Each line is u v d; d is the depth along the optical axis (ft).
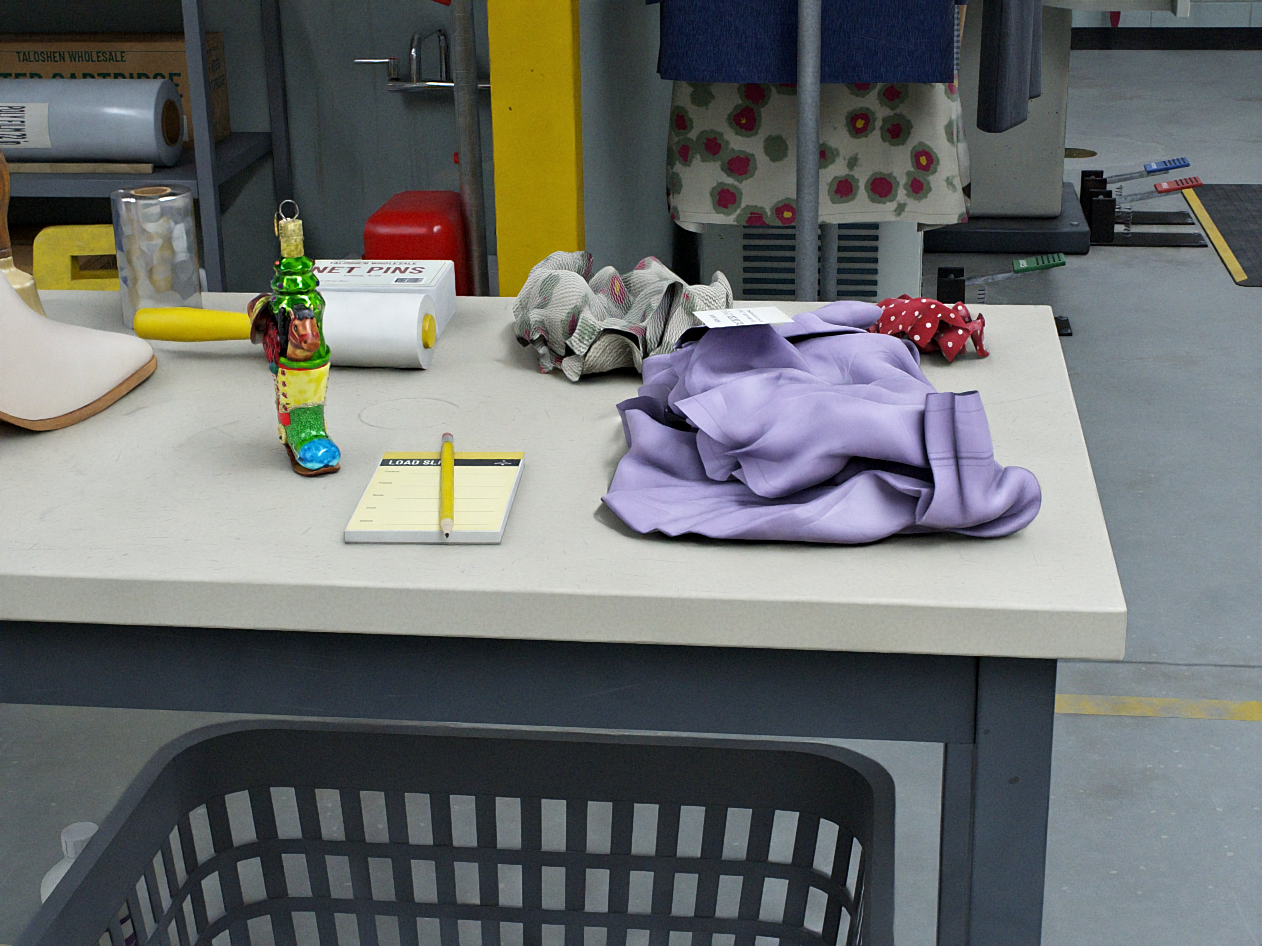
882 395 3.694
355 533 3.649
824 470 3.593
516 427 4.263
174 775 5.298
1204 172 20.408
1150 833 8.202
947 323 4.612
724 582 3.461
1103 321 15.324
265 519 3.782
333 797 8.601
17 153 11.988
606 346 4.497
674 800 5.344
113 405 4.455
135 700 3.778
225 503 3.865
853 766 5.185
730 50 9.216
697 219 10.246
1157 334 14.969
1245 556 10.927
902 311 4.589
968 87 17.237
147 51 12.420
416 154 13.075
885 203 10.242
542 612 3.464
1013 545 3.596
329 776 5.453
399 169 13.122
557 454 4.098
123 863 4.955
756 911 5.379
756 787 5.306
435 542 3.646
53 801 8.610
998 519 3.623
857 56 9.159
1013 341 4.801
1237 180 20.019
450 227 9.301
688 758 5.312
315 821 5.485
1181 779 8.619
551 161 8.947
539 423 4.286
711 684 3.619
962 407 3.535
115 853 4.915
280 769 5.465
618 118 10.415
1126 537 11.215
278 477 3.998
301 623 3.529
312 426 4.017
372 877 7.988
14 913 7.786
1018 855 3.617
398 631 3.511
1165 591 10.502
